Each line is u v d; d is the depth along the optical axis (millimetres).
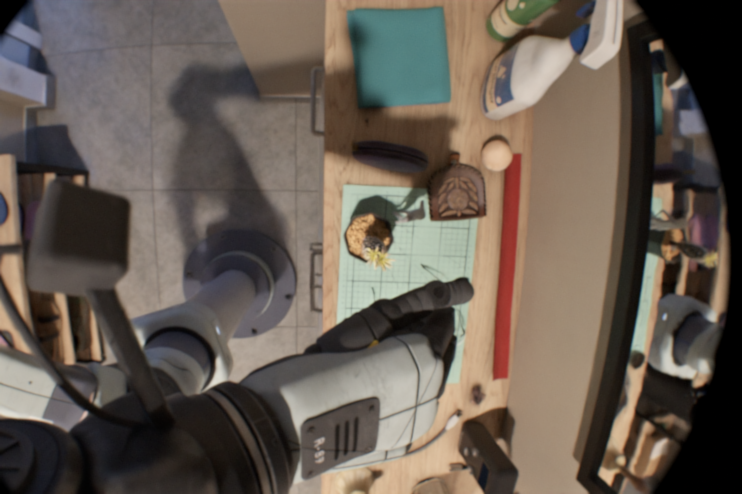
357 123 563
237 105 1386
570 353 495
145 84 1348
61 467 87
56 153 1364
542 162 564
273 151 1424
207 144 1403
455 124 573
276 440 130
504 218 595
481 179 579
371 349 167
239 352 1551
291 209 1466
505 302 626
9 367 338
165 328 706
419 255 601
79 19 1280
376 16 524
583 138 465
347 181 577
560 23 487
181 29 1322
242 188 1440
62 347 1247
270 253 1441
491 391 656
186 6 1307
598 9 315
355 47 533
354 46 533
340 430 150
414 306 192
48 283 83
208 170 1420
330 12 532
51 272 78
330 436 147
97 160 1382
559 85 507
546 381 548
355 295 605
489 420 667
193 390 619
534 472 558
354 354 164
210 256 1428
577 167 481
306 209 1469
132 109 1360
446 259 605
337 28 537
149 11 1300
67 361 1266
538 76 427
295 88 1242
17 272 988
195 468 101
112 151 1381
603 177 431
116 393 464
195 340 703
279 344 1556
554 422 520
